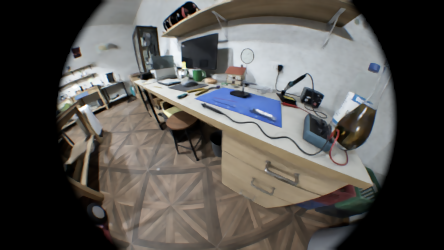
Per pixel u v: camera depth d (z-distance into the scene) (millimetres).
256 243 290
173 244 242
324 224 259
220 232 363
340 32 185
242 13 387
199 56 667
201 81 668
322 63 346
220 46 663
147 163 721
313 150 144
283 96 384
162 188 563
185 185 629
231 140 265
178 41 867
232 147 282
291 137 179
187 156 881
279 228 353
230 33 559
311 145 156
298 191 208
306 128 174
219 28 573
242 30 506
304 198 207
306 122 200
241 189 467
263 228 374
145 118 1397
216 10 366
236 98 355
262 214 462
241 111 262
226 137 272
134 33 784
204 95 367
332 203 258
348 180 79
